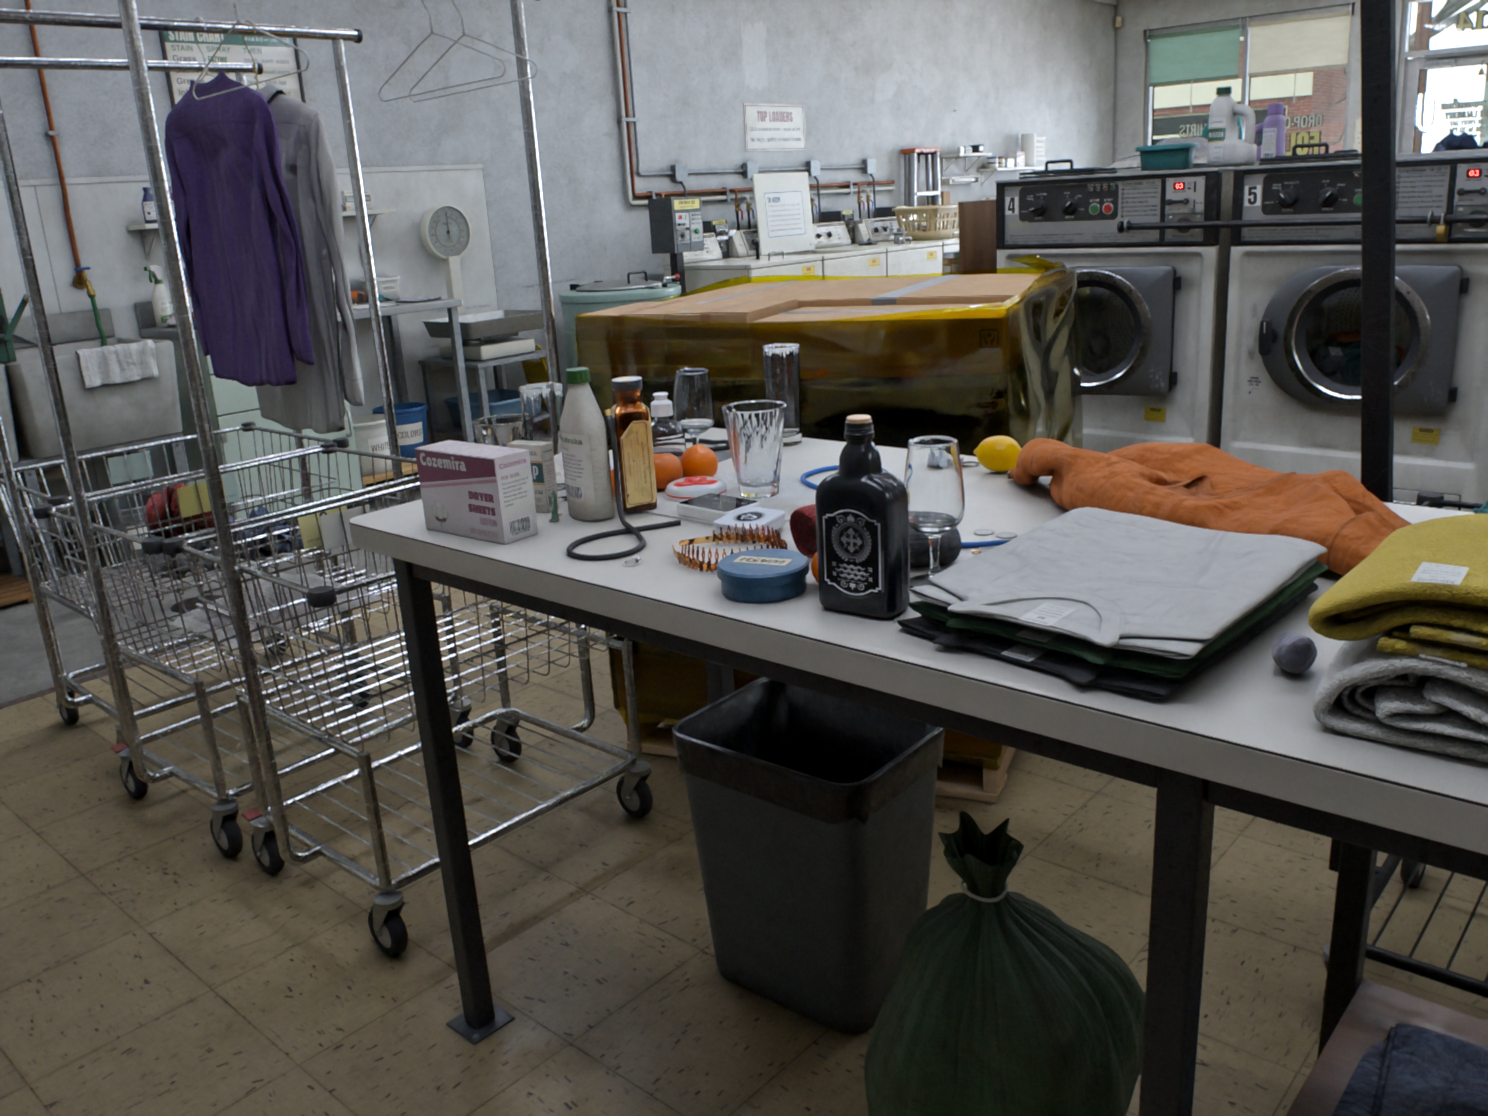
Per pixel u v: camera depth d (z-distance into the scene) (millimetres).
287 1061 1849
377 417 5567
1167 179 3124
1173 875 969
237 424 4824
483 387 5763
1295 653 947
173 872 2424
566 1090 1756
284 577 2688
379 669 3066
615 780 2710
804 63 7994
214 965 2105
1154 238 3196
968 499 1576
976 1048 1322
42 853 2527
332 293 2505
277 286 2417
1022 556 1166
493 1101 1742
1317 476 1332
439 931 2172
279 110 2442
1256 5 10387
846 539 1145
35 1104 1779
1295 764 833
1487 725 790
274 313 2443
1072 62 10731
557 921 2182
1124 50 11264
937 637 1080
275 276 2412
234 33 2435
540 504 1642
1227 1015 1822
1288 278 3001
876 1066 1420
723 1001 1934
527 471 1510
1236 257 3061
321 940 2164
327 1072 1820
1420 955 1926
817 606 1202
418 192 5956
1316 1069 1398
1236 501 1314
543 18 6359
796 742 2060
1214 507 1305
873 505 1117
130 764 2717
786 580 1216
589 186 6772
